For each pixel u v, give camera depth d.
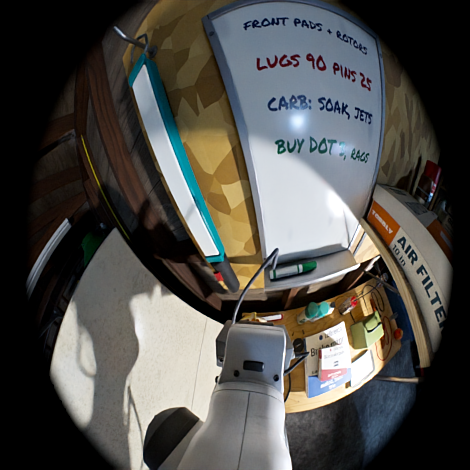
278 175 0.119
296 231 0.172
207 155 0.120
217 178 0.143
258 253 0.238
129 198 0.184
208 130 0.095
